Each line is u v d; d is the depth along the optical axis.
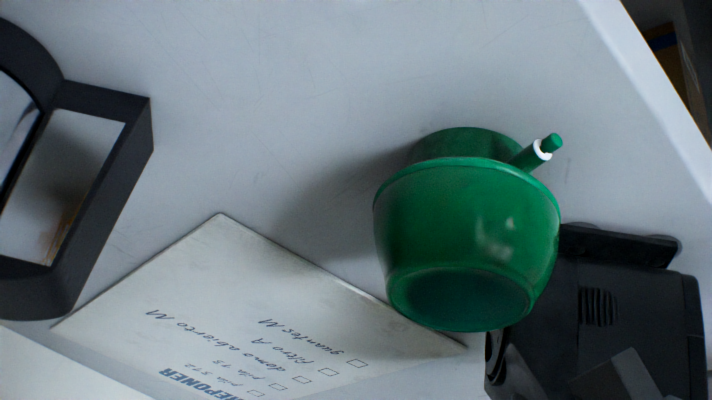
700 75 0.453
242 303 0.348
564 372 0.235
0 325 0.458
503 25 0.190
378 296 0.327
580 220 0.258
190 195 0.280
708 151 0.255
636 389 0.124
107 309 0.382
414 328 0.344
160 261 0.325
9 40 0.207
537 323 0.244
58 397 0.475
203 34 0.208
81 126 0.220
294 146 0.246
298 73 0.216
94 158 0.215
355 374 0.405
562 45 0.192
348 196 0.266
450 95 0.215
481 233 0.197
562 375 0.235
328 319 0.349
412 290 0.213
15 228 0.198
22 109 0.209
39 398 0.464
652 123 0.211
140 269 0.335
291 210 0.279
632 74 0.198
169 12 0.202
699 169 0.232
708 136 0.618
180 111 0.238
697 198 0.237
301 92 0.223
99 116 0.224
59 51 0.221
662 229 0.255
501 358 0.253
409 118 0.226
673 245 0.254
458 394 0.416
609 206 0.248
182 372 0.447
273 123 0.237
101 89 0.230
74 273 0.211
